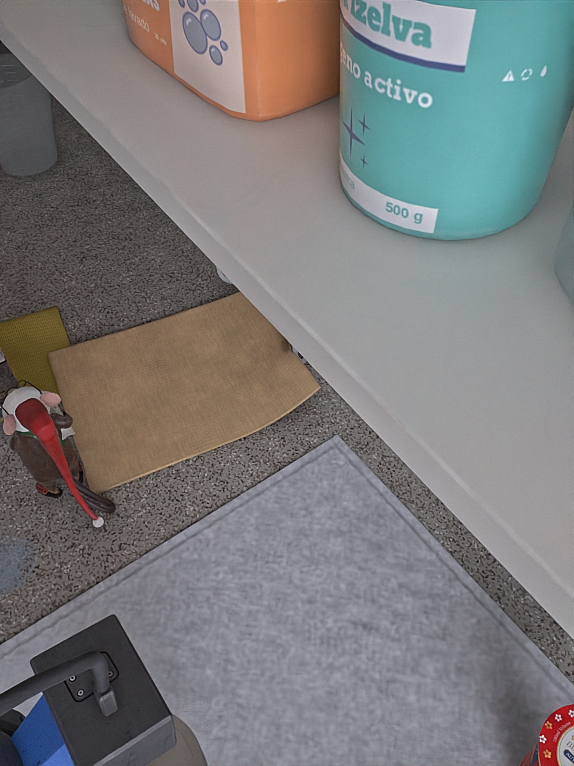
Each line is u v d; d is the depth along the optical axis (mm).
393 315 293
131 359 832
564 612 222
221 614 633
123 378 813
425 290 303
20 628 629
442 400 263
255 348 832
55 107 1230
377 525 689
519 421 257
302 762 554
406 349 281
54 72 437
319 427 770
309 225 334
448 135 279
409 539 678
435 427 255
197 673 600
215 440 755
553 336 284
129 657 338
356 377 272
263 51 361
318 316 294
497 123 274
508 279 307
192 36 383
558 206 341
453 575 654
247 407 781
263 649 612
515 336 284
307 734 567
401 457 270
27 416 599
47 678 267
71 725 312
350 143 318
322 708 580
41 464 662
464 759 554
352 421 774
